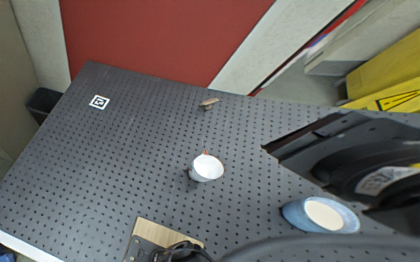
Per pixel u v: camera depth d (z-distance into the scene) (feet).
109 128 1.846
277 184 1.541
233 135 1.773
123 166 1.645
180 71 2.655
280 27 2.001
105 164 1.658
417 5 4.413
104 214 1.452
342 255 1.315
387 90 3.893
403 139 0.649
